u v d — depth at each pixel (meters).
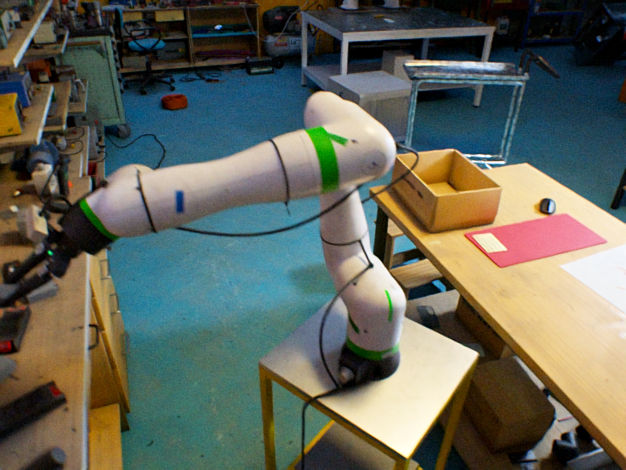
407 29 4.753
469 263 1.605
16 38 2.125
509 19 8.161
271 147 0.870
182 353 2.375
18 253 1.533
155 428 2.027
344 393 1.196
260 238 3.218
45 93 2.483
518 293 1.482
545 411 1.701
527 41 7.994
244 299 2.714
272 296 2.740
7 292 0.957
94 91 4.227
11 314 1.259
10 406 1.034
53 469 0.573
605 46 6.866
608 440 1.068
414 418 1.140
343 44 4.618
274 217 3.440
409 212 1.870
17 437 0.998
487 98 5.777
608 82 6.520
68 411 1.055
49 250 0.954
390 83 4.450
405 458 1.060
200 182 0.837
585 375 1.218
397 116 4.433
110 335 1.834
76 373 1.143
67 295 1.373
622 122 5.222
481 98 5.771
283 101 5.520
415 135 4.755
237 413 2.098
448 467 1.907
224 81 6.125
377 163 0.901
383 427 1.118
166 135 4.640
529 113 5.374
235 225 3.344
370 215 3.488
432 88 5.250
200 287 2.792
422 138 4.696
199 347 2.411
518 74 3.295
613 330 1.354
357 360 1.194
